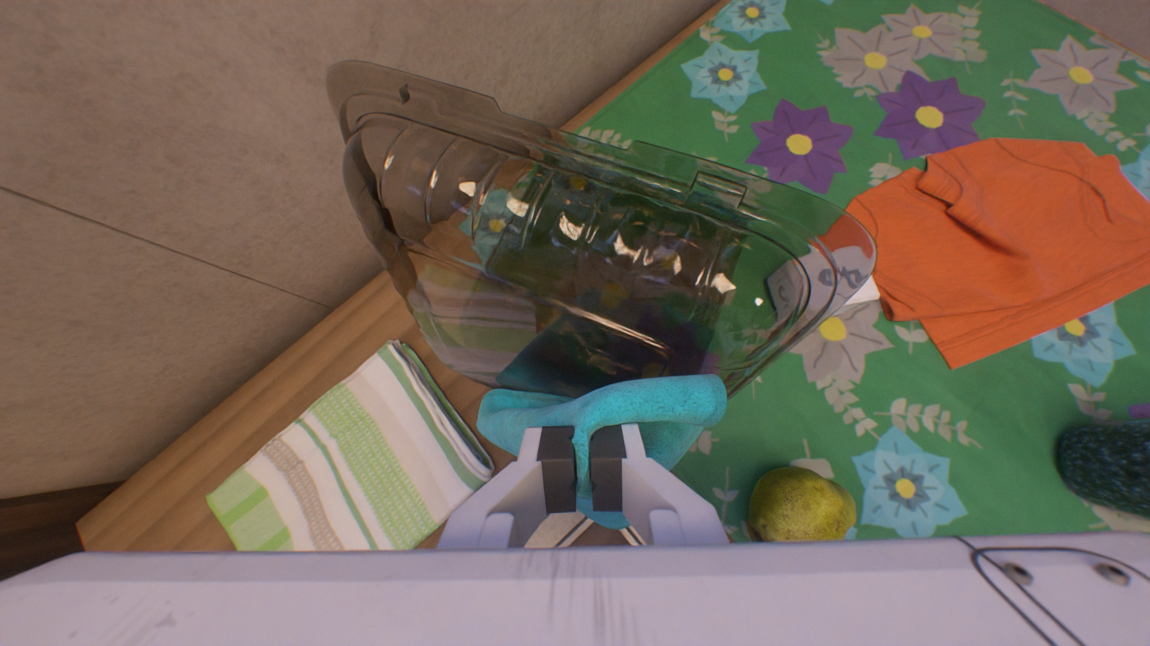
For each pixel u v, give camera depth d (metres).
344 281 0.379
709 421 0.108
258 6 0.191
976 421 0.302
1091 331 0.313
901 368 0.319
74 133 0.178
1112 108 0.364
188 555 0.059
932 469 0.296
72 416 0.282
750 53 0.419
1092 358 0.307
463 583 0.051
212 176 0.232
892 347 0.324
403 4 0.235
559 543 0.296
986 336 0.317
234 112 0.216
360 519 0.310
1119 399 0.298
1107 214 0.331
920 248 0.337
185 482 0.347
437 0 0.247
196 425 0.361
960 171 0.357
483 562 0.055
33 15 0.147
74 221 0.202
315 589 0.052
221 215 0.252
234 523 0.316
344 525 0.309
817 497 0.248
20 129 0.166
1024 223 0.335
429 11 0.248
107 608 0.050
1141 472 0.236
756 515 0.260
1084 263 0.317
